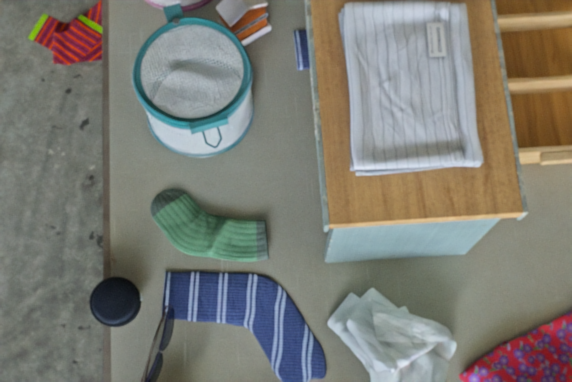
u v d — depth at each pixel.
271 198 1.305
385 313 1.201
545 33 1.382
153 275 1.269
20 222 2.186
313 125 1.341
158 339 1.241
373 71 1.033
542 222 1.295
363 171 1.016
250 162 1.322
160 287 1.264
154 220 1.289
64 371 2.075
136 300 1.227
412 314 1.253
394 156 0.997
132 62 1.373
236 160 1.323
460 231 1.129
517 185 1.017
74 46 2.326
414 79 1.025
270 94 1.356
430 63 1.034
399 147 1.004
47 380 2.068
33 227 2.182
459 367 1.230
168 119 1.184
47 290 2.134
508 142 1.033
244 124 1.312
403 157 0.995
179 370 1.228
